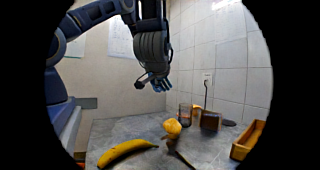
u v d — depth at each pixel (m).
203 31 0.751
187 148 0.307
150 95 1.110
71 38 0.259
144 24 0.211
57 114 0.166
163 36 0.208
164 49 0.217
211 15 0.681
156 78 0.343
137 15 0.212
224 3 0.581
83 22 0.272
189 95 0.876
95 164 0.214
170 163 0.245
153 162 0.246
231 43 0.568
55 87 0.215
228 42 0.584
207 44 0.723
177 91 1.022
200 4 0.764
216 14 0.644
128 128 0.420
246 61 0.496
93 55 0.827
